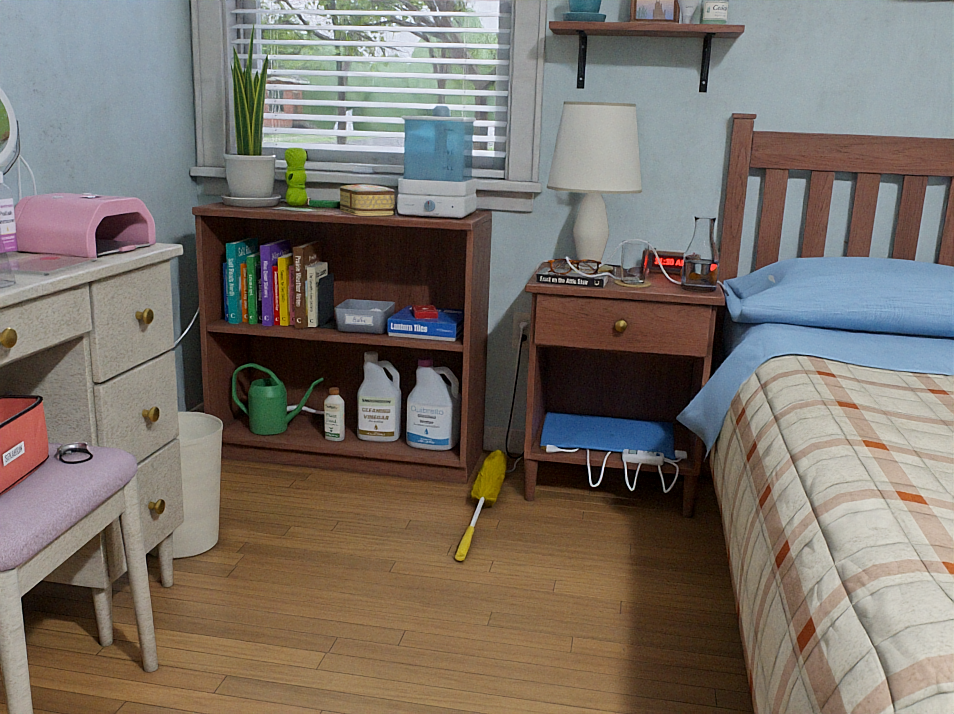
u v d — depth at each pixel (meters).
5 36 1.951
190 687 1.661
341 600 1.976
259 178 2.562
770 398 1.600
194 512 2.109
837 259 2.284
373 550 2.206
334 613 1.924
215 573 2.070
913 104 2.420
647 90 2.535
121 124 2.412
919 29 2.372
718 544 2.299
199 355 2.958
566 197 2.651
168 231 2.700
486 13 2.604
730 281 2.528
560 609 1.970
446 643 1.829
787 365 1.719
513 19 2.553
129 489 1.586
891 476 1.174
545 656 1.796
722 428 1.848
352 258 2.798
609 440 2.545
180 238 2.774
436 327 2.541
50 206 1.663
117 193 2.421
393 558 2.170
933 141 2.388
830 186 2.470
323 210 2.527
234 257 2.607
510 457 2.795
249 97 2.533
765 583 1.191
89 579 1.717
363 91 2.691
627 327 2.313
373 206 2.448
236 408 2.876
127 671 1.700
